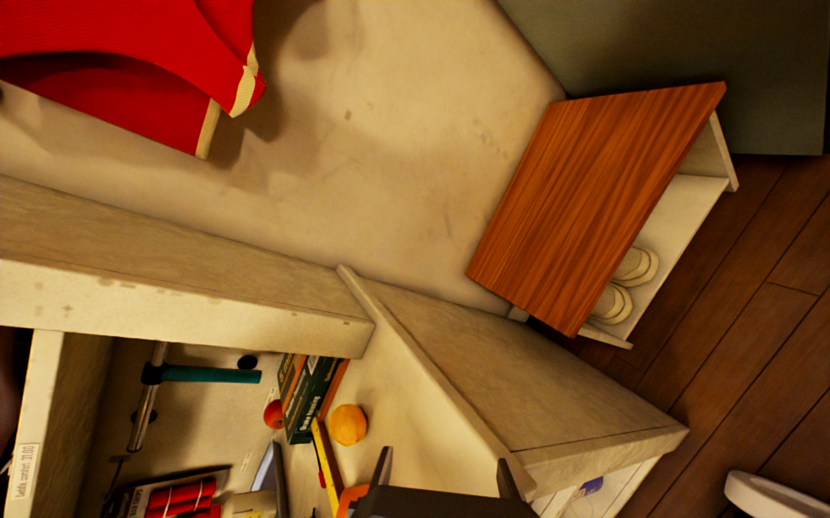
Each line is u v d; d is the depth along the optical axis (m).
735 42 0.500
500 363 0.592
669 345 0.822
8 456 0.421
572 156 0.722
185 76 0.380
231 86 0.403
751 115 0.626
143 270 0.348
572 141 0.732
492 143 0.791
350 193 0.667
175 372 0.572
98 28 0.334
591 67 0.695
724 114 0.654
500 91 0.741
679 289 0.832
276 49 0.509
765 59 0.505
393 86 0.620
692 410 0.757
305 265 0.641
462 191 0.807
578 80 0.756
